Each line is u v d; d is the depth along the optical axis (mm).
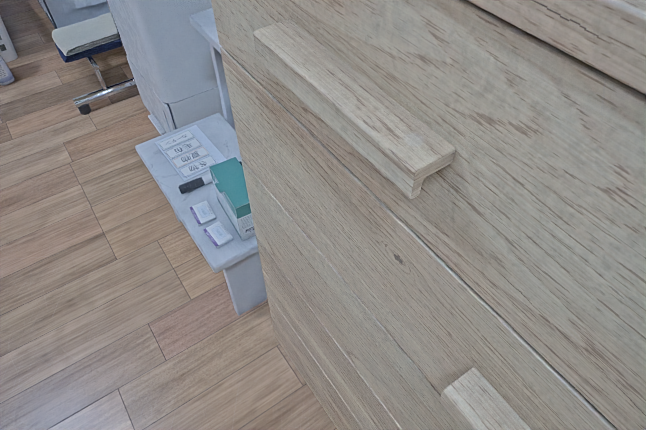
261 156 522
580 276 213
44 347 1022
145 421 921
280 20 344
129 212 1267
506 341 284
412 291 360
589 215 194
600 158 179
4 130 1492
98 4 1619
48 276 1139
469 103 223
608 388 230
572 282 219
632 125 163
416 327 382
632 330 202
